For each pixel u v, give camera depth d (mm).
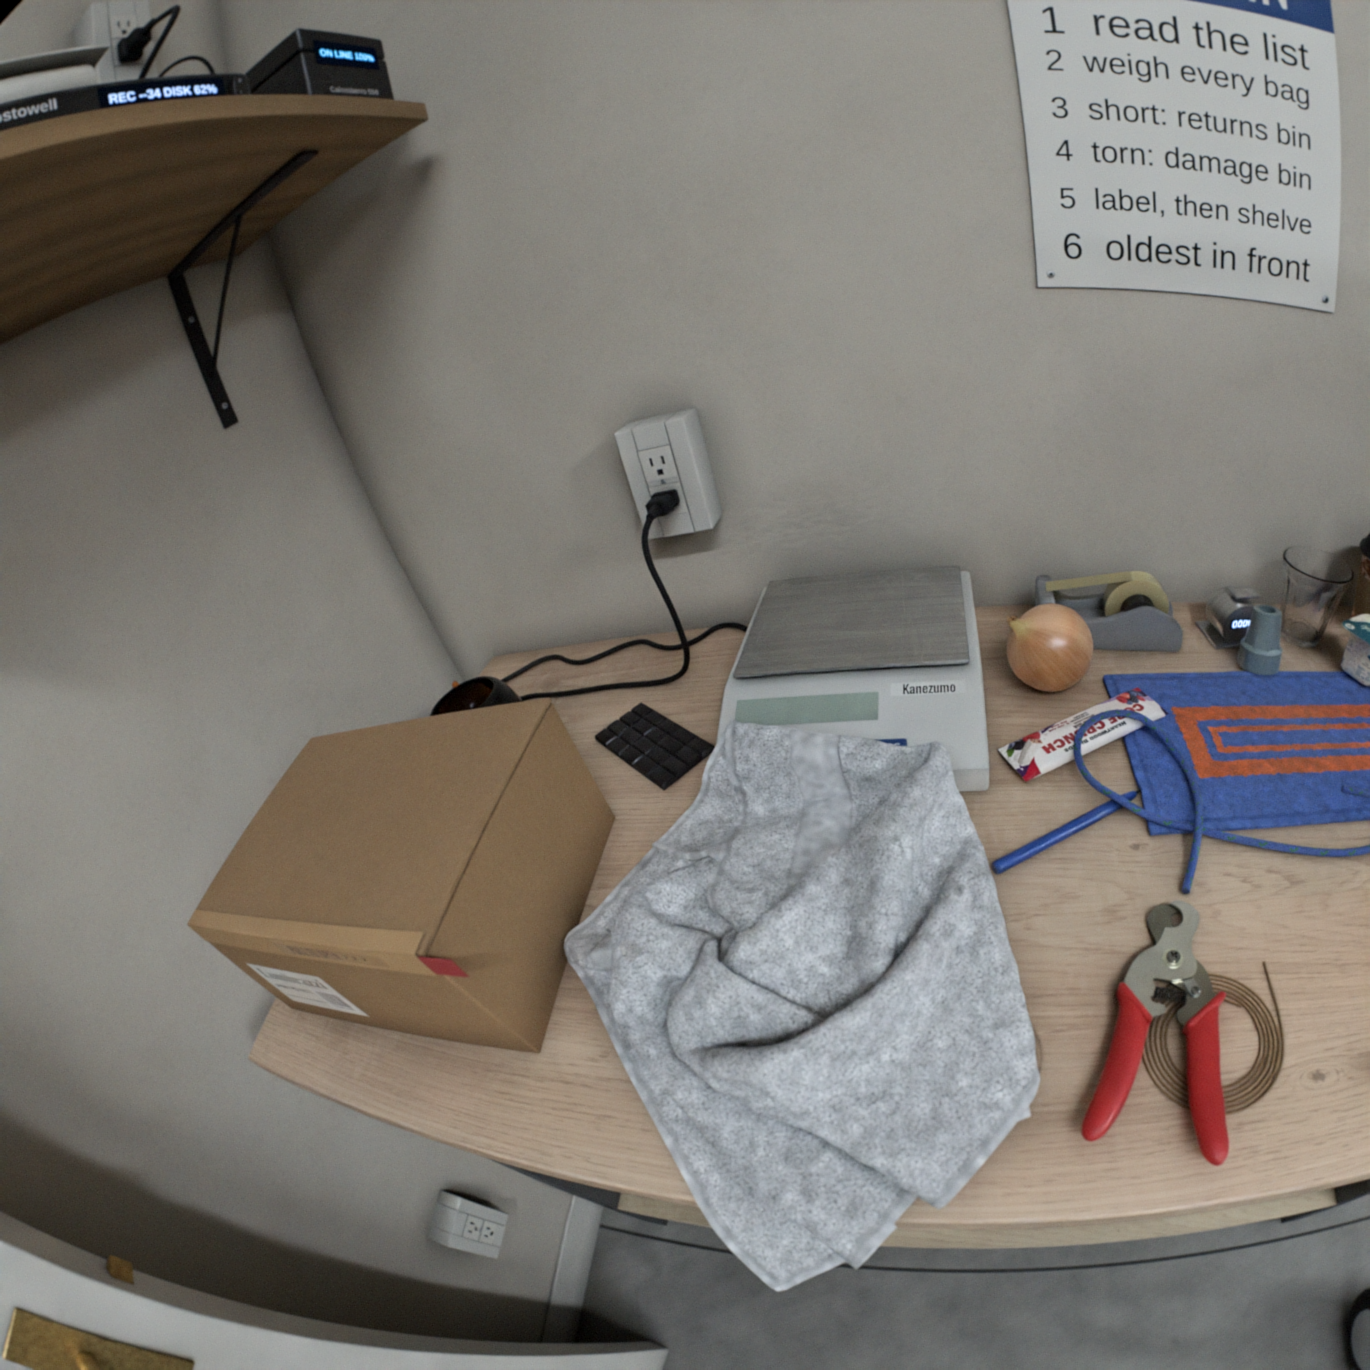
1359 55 208
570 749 473
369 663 661
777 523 650
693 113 354
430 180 372
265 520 483
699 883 445
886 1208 283
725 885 413
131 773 347
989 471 587
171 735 392
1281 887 392
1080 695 568
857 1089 321
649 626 757
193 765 418
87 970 280
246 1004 451
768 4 278
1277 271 390
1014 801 490
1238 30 233
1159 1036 340
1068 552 640
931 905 409
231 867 369
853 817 479
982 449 572
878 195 408
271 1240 391
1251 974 353
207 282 322
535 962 399
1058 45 285
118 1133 268
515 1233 793
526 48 288
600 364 530
